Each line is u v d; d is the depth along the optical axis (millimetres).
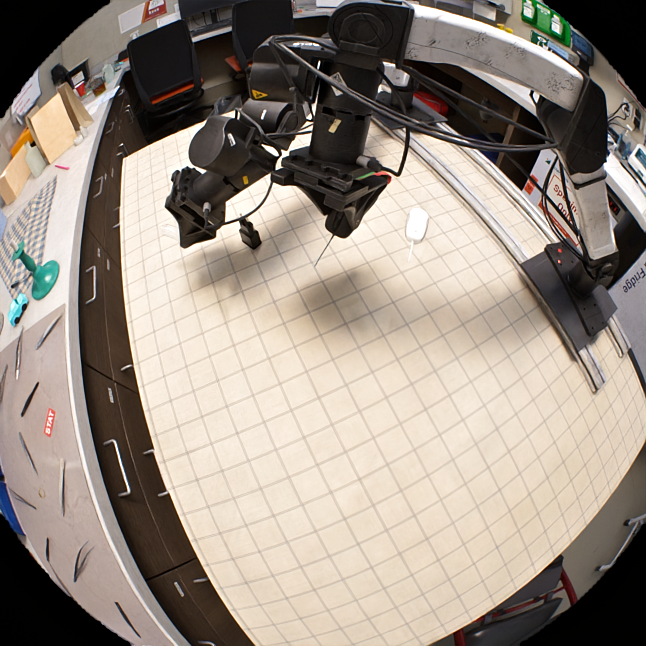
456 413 443
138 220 643
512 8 880
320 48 210
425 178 669
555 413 428
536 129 1091
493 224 568
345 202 292
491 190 657
